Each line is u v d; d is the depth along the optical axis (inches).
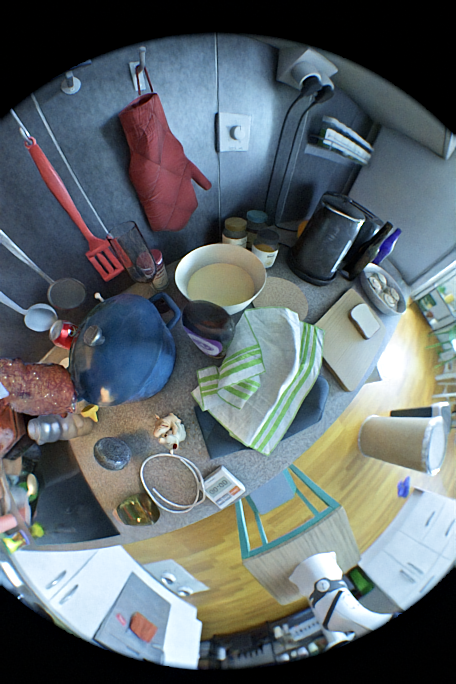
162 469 9.89
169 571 23.03
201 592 18.74
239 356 11.39
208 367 12.09
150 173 5.73
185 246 15.30
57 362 12.85
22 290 6.77
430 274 11.60
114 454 8.36
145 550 26.49
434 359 45.34
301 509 32.12
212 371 11.82
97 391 7.70
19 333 8.62
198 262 13.04
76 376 8.02
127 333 8.58
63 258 7.99
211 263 13.73
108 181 5.76
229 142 6.39
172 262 16.25
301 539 9.39
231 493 8.60
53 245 6.64
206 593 18.52
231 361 11.35
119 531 7.42
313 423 10.41
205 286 12.96
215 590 19.37
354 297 14.05
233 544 28.69
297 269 14.86
